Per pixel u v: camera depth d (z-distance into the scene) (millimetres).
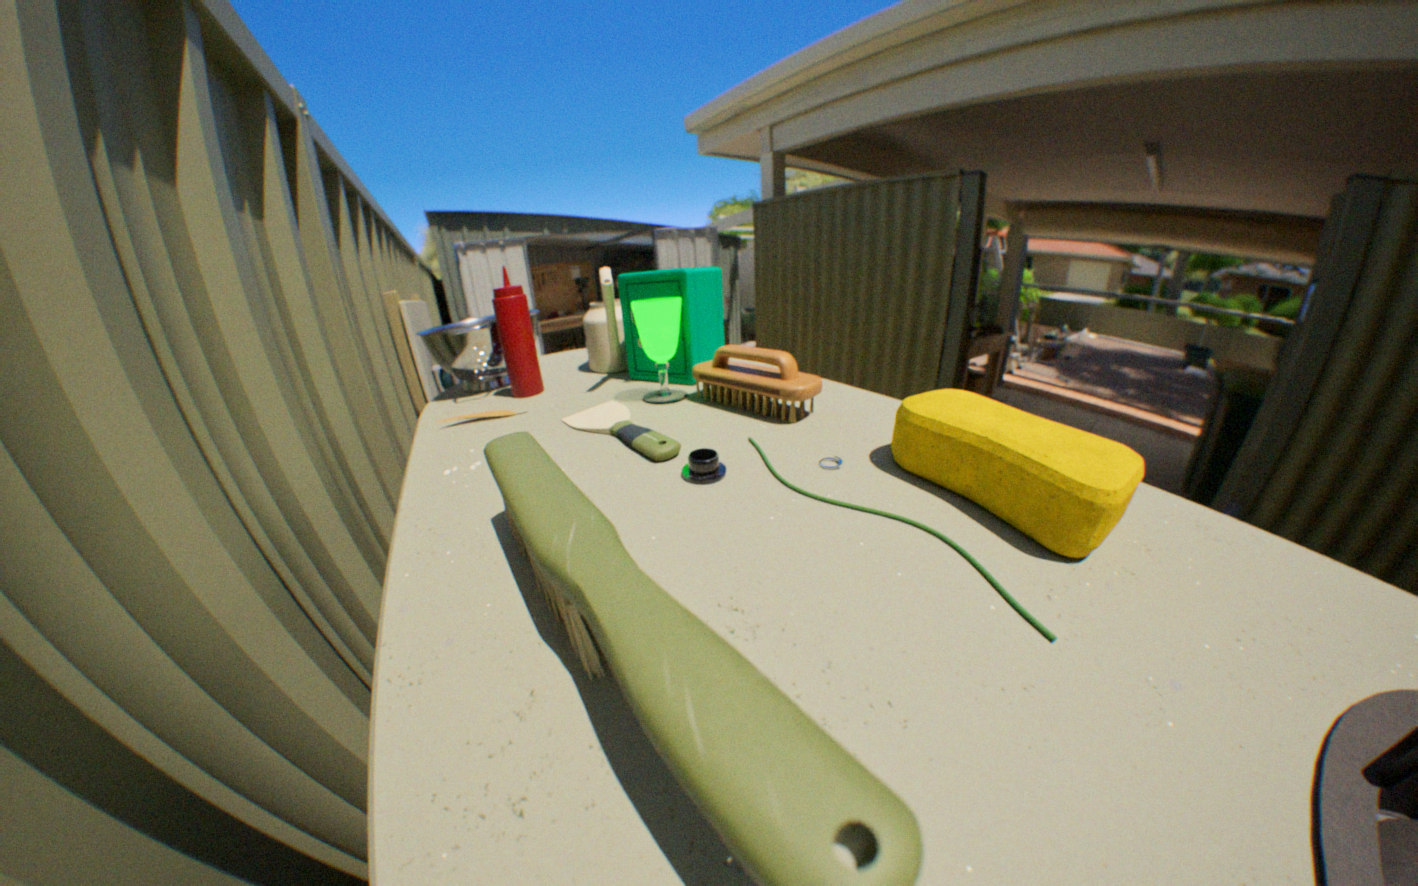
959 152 2043
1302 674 96
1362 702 69
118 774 71
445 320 4592
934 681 154
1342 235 342
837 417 443
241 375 249
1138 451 2707
